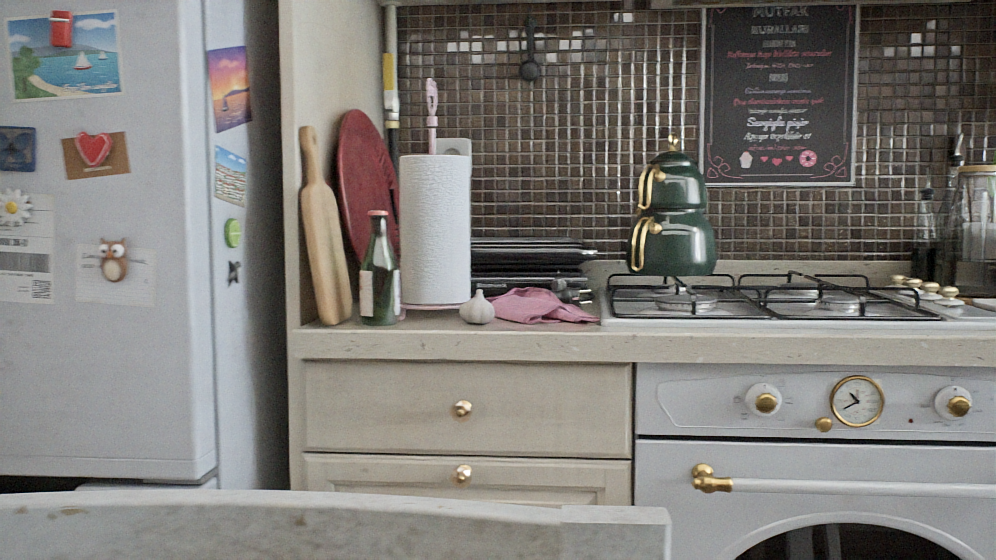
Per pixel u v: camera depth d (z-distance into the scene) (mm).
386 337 1270
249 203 1341
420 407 1301
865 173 1785
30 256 1163
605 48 1809
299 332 1281
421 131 1858
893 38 1758
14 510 484
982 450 1234
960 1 1721
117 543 486
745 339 1225
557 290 1587
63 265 1160
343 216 1443
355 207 1540
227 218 1258
